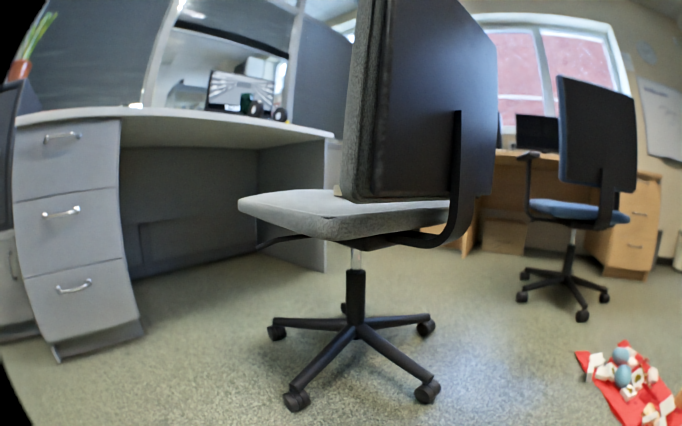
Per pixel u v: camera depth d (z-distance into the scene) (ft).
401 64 0.860
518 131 5.509
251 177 5.045
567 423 0.974
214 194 4.336
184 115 1.943
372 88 0.899
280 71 12.832
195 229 4.257
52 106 1.108
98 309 1.285
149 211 3.194
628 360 1.158
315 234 1.064
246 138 3.628
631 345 1.458
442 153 1.182
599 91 1.787
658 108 2.930
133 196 2.890
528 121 5.316
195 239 4.272
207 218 4.477
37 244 0.671
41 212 0.715
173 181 3.544
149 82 2.767
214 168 4.251
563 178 2.361
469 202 1.358
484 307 3.119
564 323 2.380
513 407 1.344
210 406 1.278
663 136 3.051
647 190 2.713
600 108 1.850
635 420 0.547
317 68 6.471
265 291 3.509
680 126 2.405
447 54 1.057
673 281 2.404
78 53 1.183
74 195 1.066
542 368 1.707
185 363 1.664
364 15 0.801
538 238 6.186
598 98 1.823
